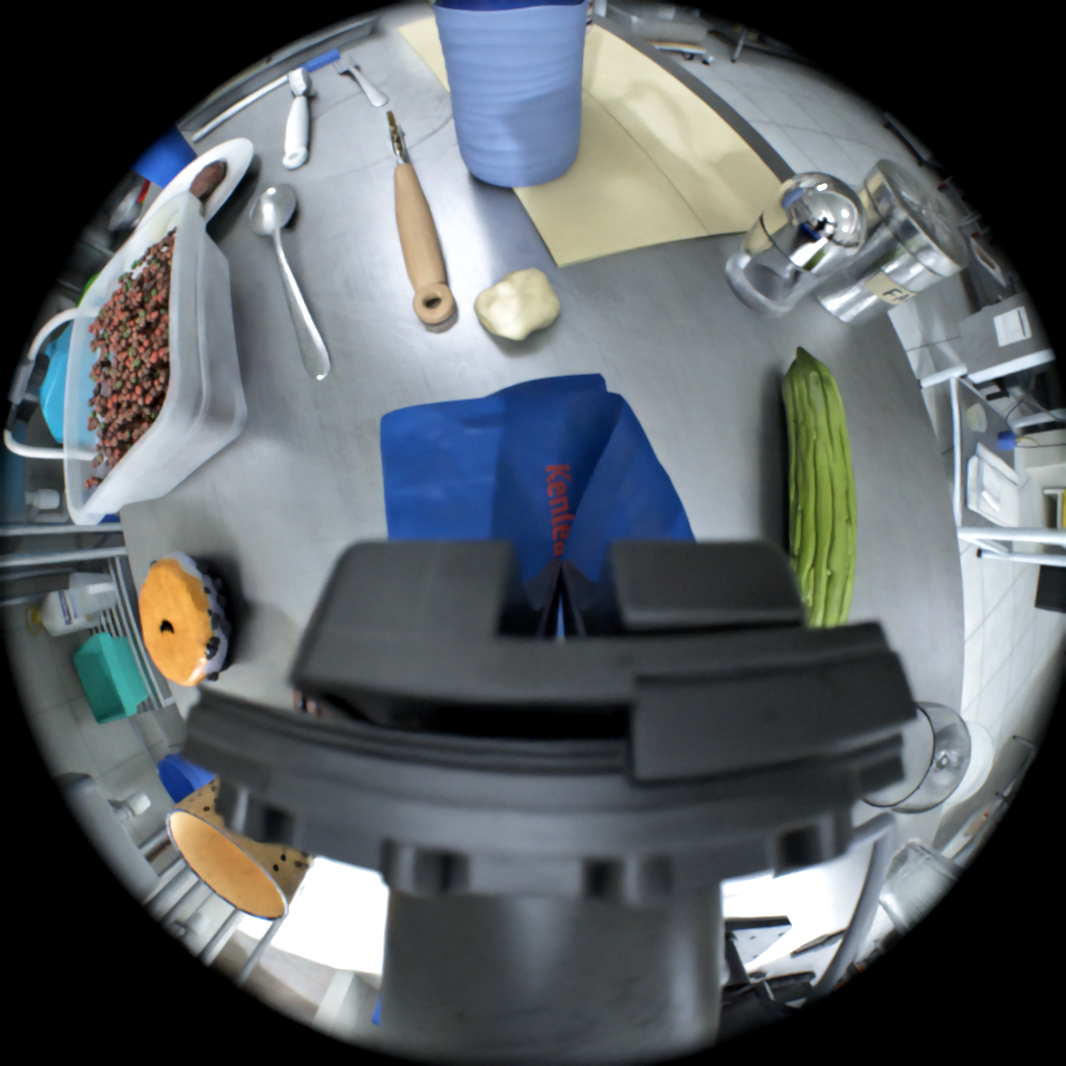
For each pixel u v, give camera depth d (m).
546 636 0.081
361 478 0.189
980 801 1.074
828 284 0.166
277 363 0.189
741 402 0.186
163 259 0.126
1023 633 1.047
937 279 0.106
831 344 0.184
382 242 0.186
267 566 0.191
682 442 0.187
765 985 0.112
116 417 0.129
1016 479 0.809
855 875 0.193
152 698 0.878
